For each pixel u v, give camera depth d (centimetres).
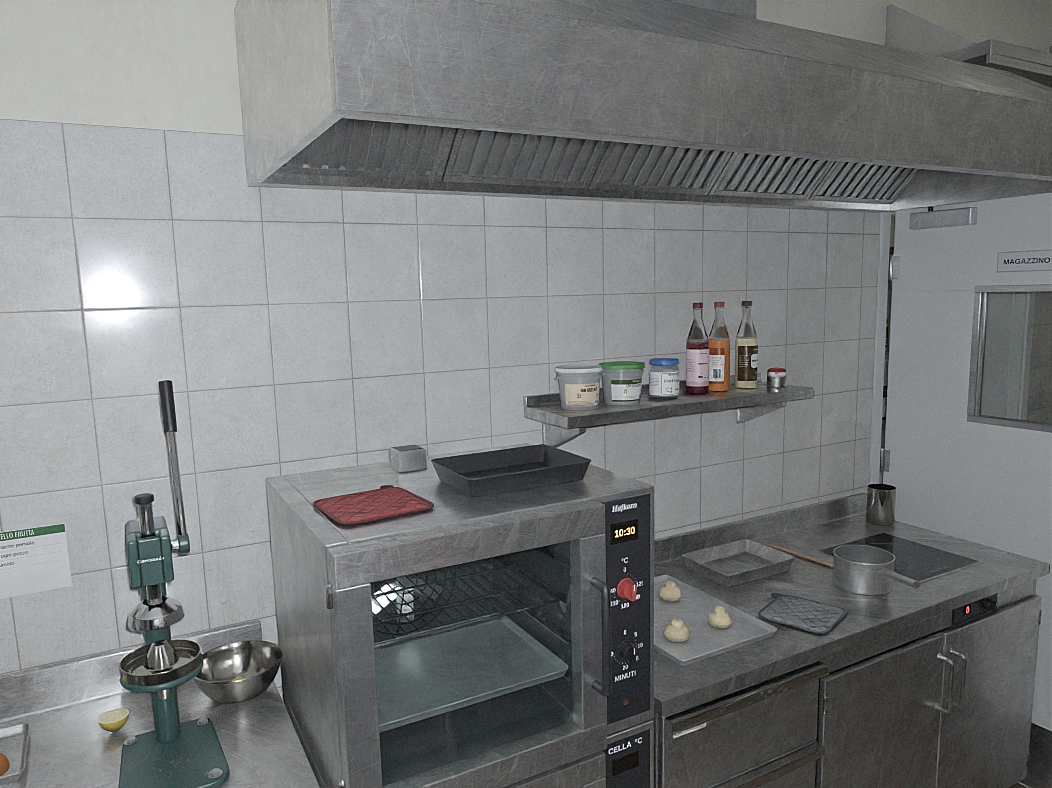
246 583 190.0
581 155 204.2
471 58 116.1
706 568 236.0
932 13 290.7
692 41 135.7
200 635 184.0
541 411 212.6
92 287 166.3
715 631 199.7
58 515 168.3
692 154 219.4
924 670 216.8
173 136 170.4
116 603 176.1
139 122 167.9
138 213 168.9
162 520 149.0
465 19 114.9
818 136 153.6
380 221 195.5
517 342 219.0
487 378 215.7
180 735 156.0
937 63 206.1
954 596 218.7
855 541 266.6
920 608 211.3
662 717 169.7
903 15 272.5
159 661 141.8
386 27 109.4
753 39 155.3
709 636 197.0
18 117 157.2
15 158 156.9
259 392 186.1
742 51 141.5
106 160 164.7
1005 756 245.0
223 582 187.2
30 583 166.8
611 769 162.6
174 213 172.4
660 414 215.2
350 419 197.9
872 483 302.5
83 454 169.3
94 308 167.0
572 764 153.0
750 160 230.7
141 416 174.1
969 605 226.5
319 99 114.8
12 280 159.1
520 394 221.5
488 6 116.4
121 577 176.0
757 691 179.3
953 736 228.4
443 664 165.4
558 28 122.6
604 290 231.4
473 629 182.2
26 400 162.9
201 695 174.8
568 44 123.8
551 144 198.8
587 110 127.0
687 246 244.8
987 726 237.3
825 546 263.6
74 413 167.5
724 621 200.1
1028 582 242.9
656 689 172.4
